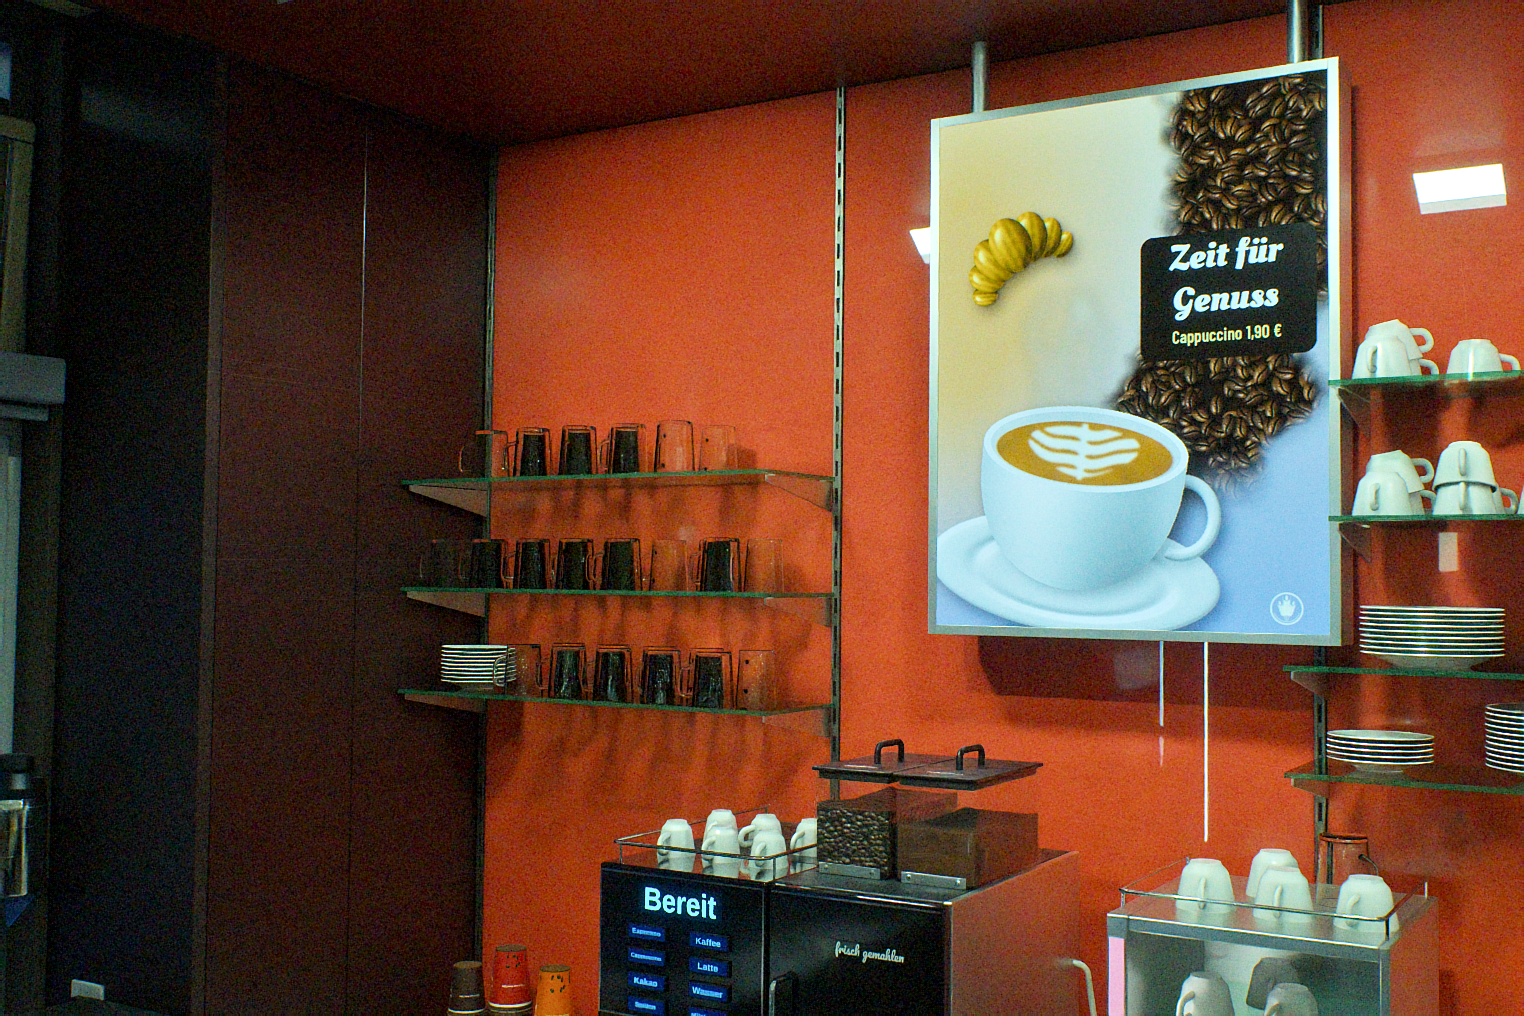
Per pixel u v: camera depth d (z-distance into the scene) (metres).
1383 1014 1.940
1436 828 2.344
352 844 3.004
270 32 2.657
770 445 2.971
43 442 2.927
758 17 2.561
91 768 2.849
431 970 3.181
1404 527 2.385
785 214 2.976
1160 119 2.466
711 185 3.066
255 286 2.823
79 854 2.856
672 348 3.097
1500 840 2.299
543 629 3.233
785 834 2.690
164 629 2.762
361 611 3.031
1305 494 2.329
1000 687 2.711
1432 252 2.381
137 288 2.840
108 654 2.838
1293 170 2.358
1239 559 2.374
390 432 3.103
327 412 2.964
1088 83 2.676
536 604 3.245
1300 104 2.356
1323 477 2.316
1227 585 2.382
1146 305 2.465
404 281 3.141
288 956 2.867
